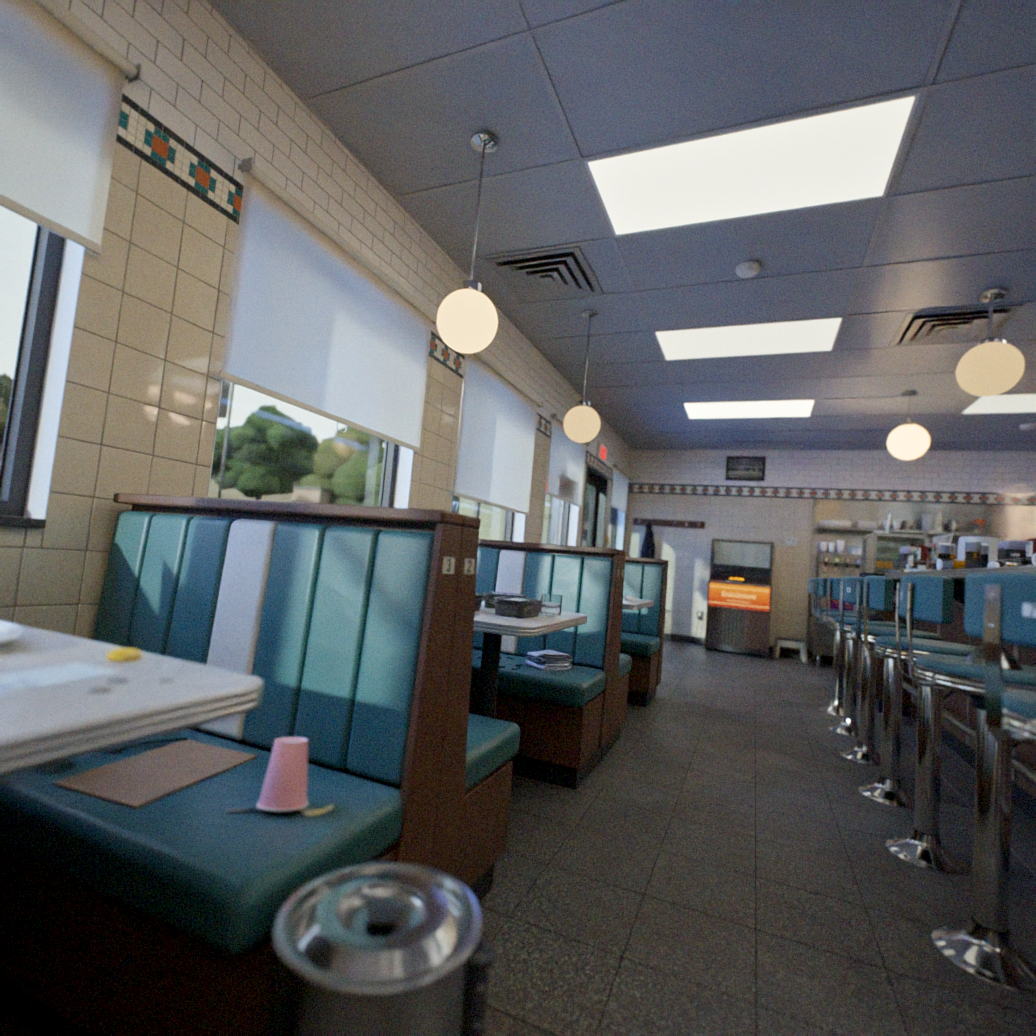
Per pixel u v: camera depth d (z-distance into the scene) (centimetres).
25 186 144.9
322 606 132.9
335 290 250.2
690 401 587.9
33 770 112.6
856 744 325.4
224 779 116.0
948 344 401.8
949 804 263.3
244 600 142.5
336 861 97.1
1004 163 231.6
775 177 251.1
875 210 267.1
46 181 149.1
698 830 214.4
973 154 228.3
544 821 210.9
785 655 741.5
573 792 239.9
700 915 161.1
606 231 302.3
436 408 336.5
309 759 128.2
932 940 157.8
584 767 253.9
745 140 231.3
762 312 378.6
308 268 234.9
